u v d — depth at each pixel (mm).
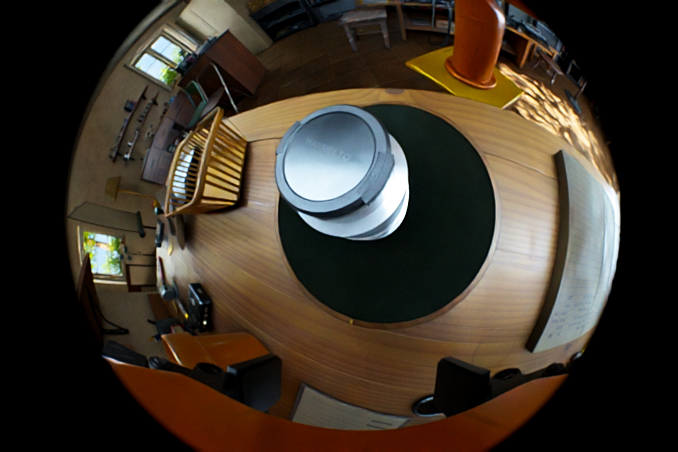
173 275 313
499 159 120
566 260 58
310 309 164
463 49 152
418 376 113
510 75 652
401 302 113
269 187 205
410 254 117
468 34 113
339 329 151
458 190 111
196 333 249
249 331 189
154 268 1714
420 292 110
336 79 1201
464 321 112
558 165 79
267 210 201
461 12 79
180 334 97
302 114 208
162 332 206
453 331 114
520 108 640
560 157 73
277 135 217
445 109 146
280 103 231
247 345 155
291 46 1651
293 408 143
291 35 1800
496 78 188
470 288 97
